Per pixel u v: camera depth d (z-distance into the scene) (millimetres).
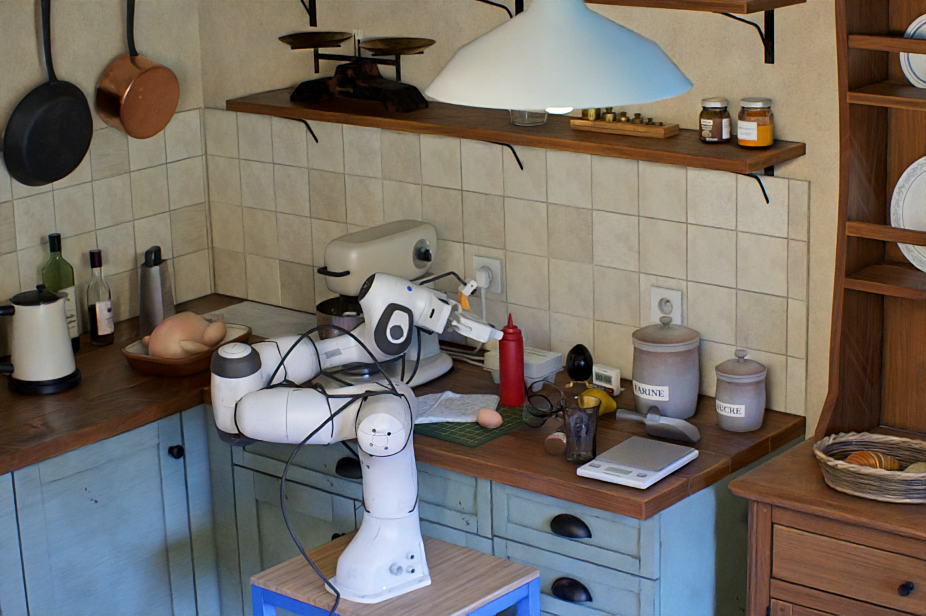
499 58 2046
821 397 4139
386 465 3782
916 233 3685
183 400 4476
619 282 4416
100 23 4898
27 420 4324
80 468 4315
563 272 4517
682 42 4166
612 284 4430
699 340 4306
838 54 3709
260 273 5204
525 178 4527
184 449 4559
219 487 4620
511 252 4607
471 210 4660
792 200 4063
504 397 4296
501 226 4610
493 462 3967
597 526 3879
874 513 3569
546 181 4490
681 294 4302
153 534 4529
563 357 4576
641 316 4397
